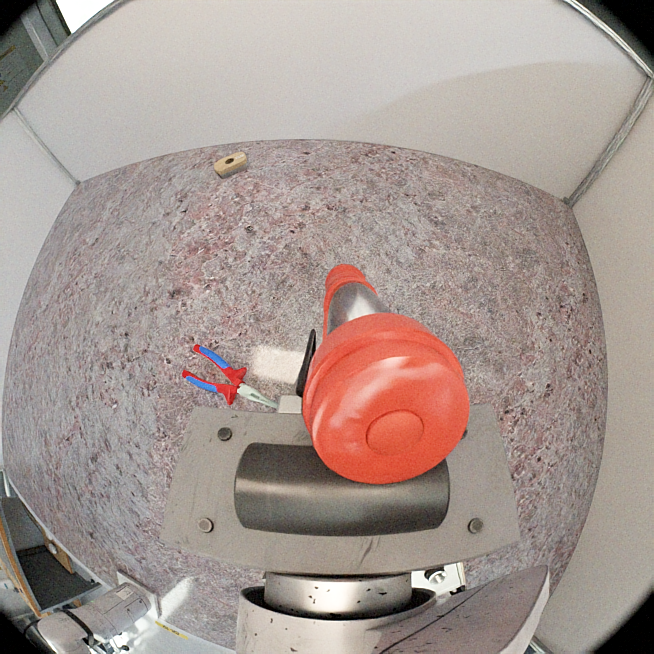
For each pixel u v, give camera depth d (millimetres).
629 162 194
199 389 420
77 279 530
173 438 396
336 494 69
